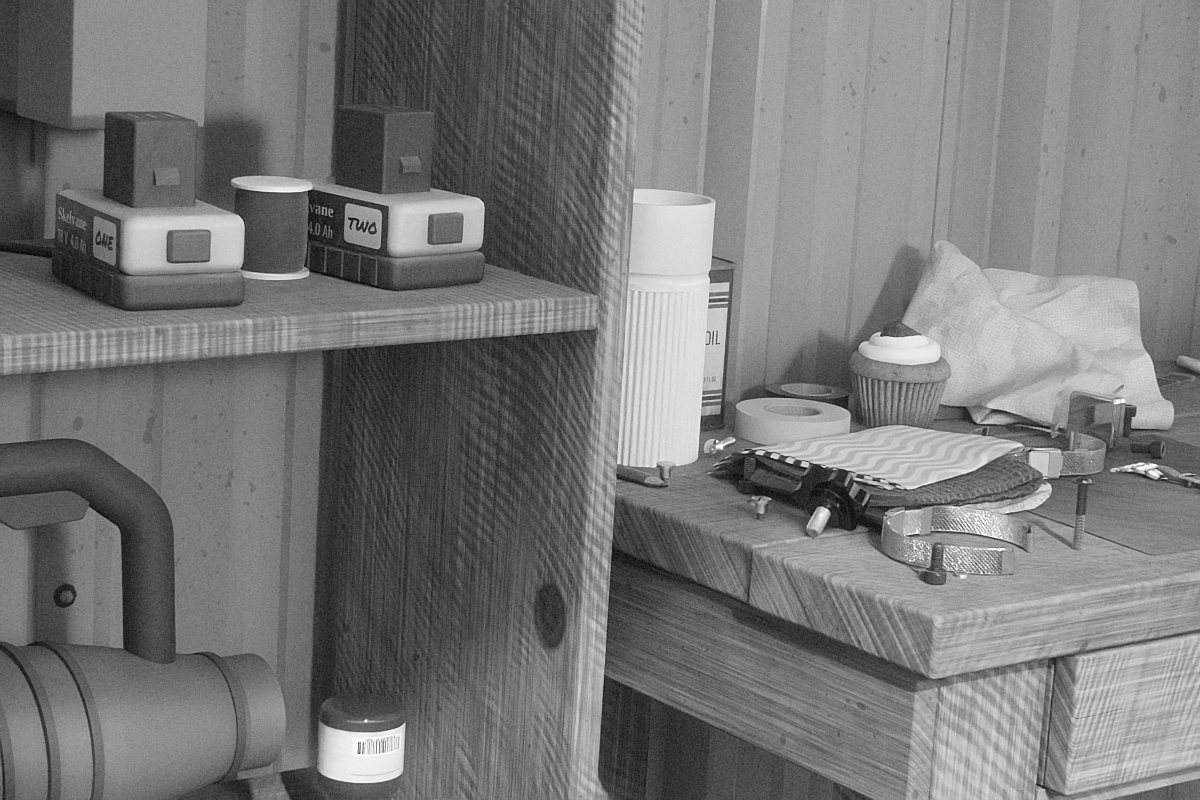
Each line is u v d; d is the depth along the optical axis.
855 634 1.650
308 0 1.893
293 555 1.974
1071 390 2.078
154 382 1.876
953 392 2.130
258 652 1.967
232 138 1.880
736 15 2.095
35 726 1.655
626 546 1.828
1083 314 2.187
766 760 2.288
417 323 1.611
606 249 1.684
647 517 1.808
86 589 1.881
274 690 1.781
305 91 1.906
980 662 1.622
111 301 1.551
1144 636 1.704
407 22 1.832
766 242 2.135
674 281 1.892
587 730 1.750
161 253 1.545
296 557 1.976
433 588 1.859
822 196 2.199
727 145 2.115
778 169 2.128
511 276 1.734
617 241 1.688
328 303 1.606
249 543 1.945
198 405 1.904
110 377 1.857
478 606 1.818
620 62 1.663
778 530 1.766
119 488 1.701
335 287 1.659
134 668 1.724
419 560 1.870
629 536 1.825
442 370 1.830
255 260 1.671
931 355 2.064
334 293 1.639
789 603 1.696
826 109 2.185
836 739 1.688
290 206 1.668
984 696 1.661
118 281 1.544
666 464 1.862
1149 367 2.173
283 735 1.784
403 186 1.687
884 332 2.078
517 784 1.798
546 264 1.730
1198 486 1.947
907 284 2.274
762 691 1.740
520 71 1.736
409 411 1.865
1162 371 2.369
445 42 1.799
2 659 1.681
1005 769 1.685
